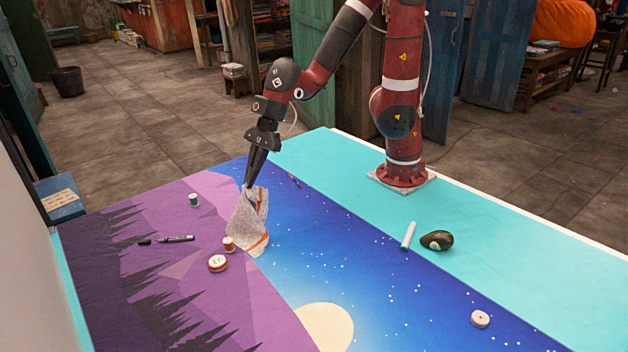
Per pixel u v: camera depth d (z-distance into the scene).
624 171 2.799
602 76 4.257
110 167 3.208
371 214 1.288
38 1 8.177
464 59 4.156
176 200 1.414
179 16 7.164
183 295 1.006
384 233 1.197
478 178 2.803
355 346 0.853
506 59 3.684
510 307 0.926
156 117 4.221
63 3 8.494
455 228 1.203
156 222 1.297
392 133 1.133
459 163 3.013
